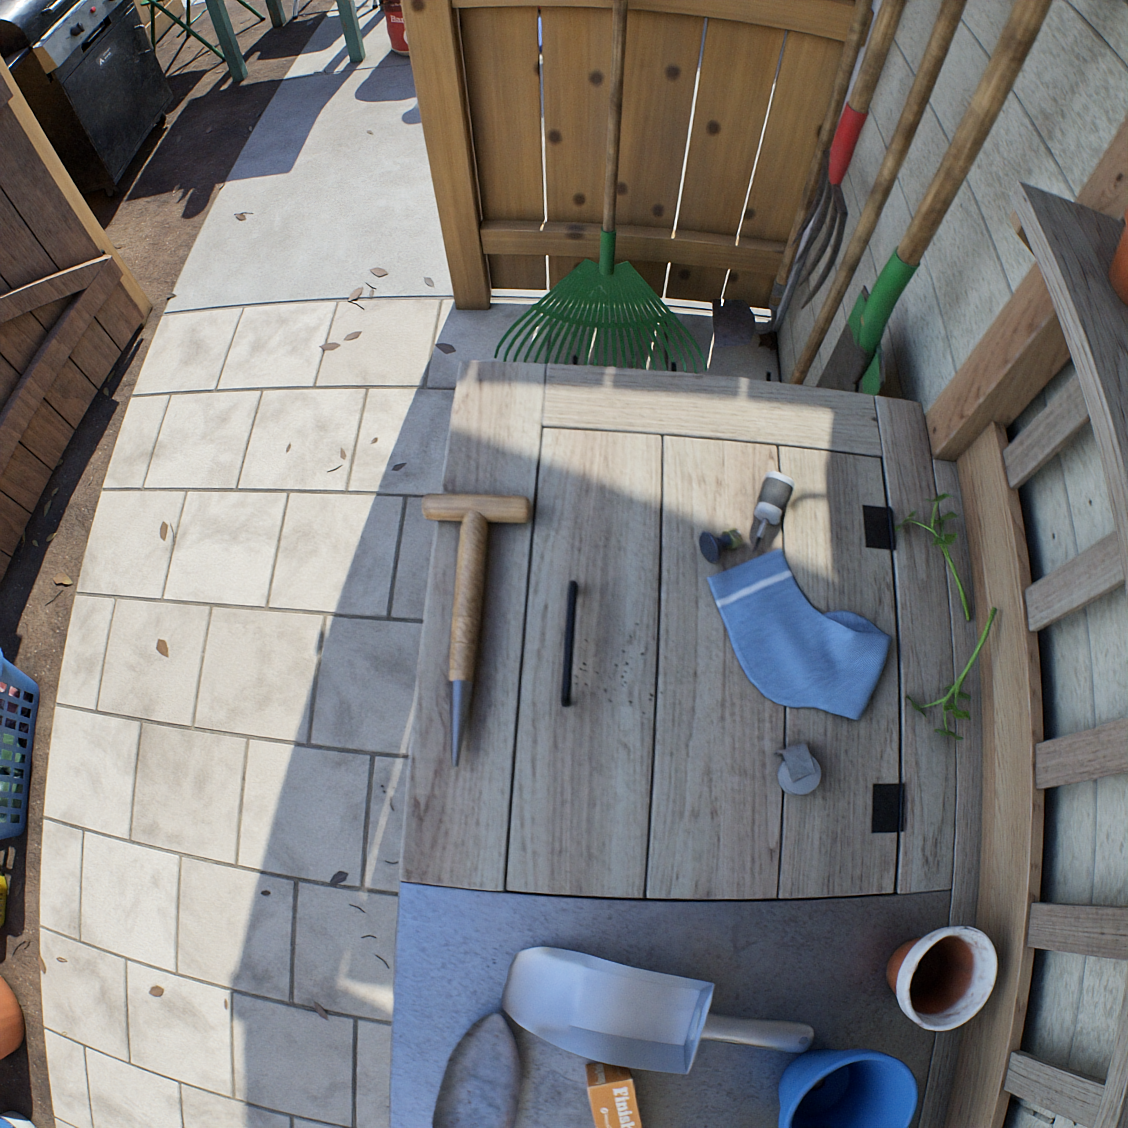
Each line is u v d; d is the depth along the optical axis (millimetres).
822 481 787
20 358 1462
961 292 833
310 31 2493
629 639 736
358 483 1761
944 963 611
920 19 772
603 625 741
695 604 746
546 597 750
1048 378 608
